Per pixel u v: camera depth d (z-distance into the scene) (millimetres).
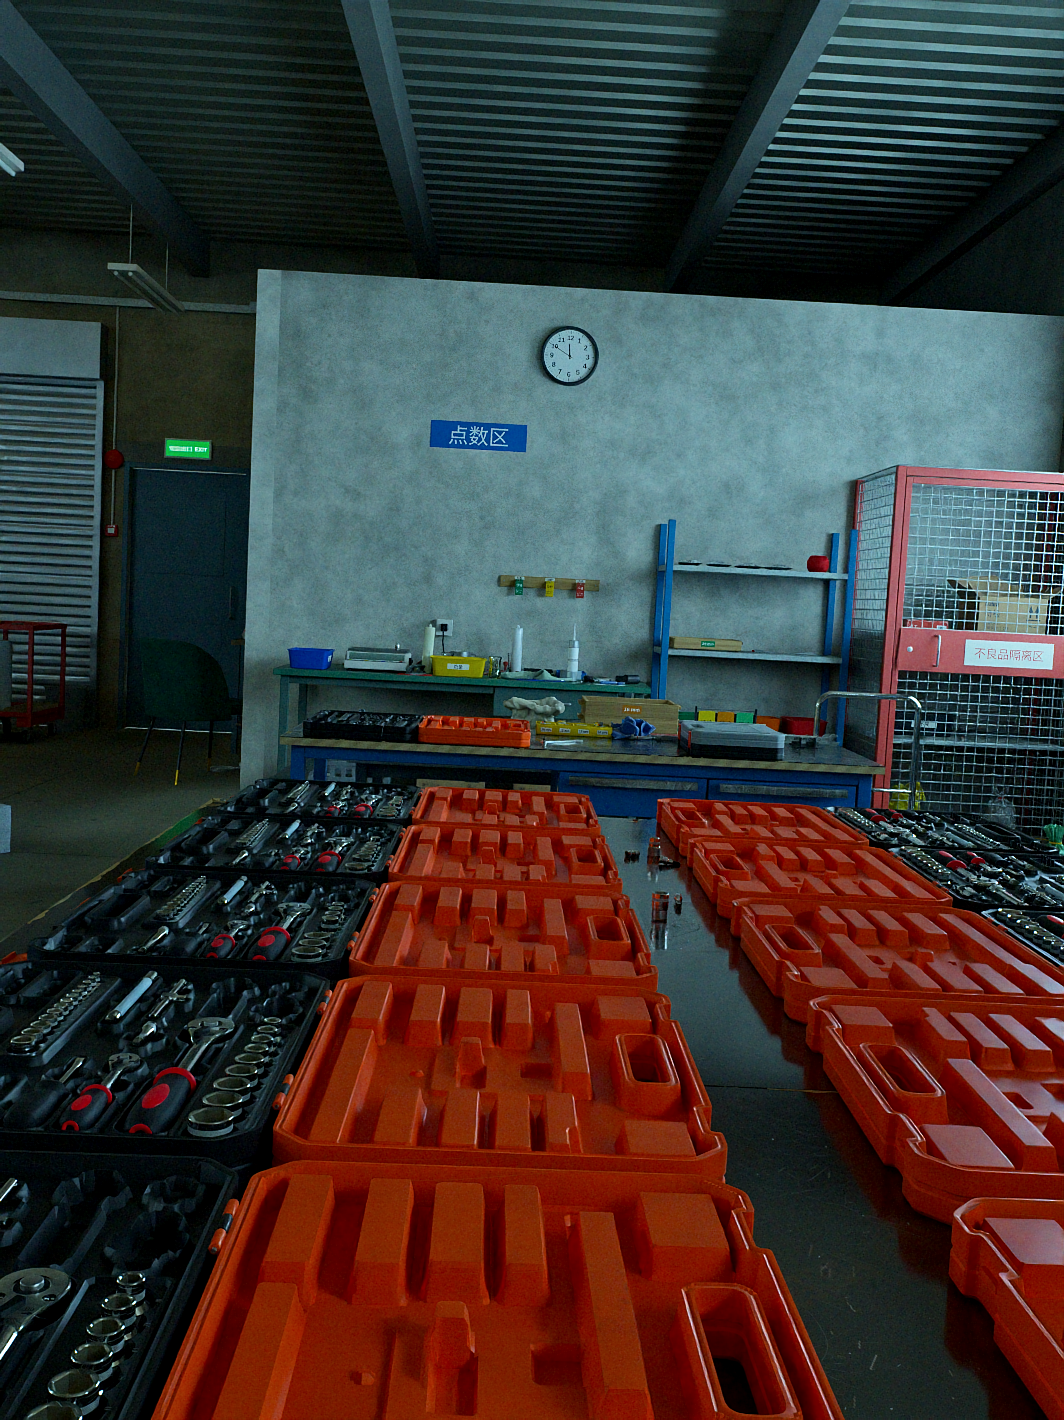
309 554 7127
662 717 4971
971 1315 872
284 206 9441
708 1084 1268
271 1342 725
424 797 2658
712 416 7113
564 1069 1162
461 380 7069
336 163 8427
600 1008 1349
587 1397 716
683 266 9381
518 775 4771
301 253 10519
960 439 7151
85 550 10625
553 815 2673
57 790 7547
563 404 7091
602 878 1987
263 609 7146
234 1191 899
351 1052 1185
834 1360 810
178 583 10769
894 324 7094
